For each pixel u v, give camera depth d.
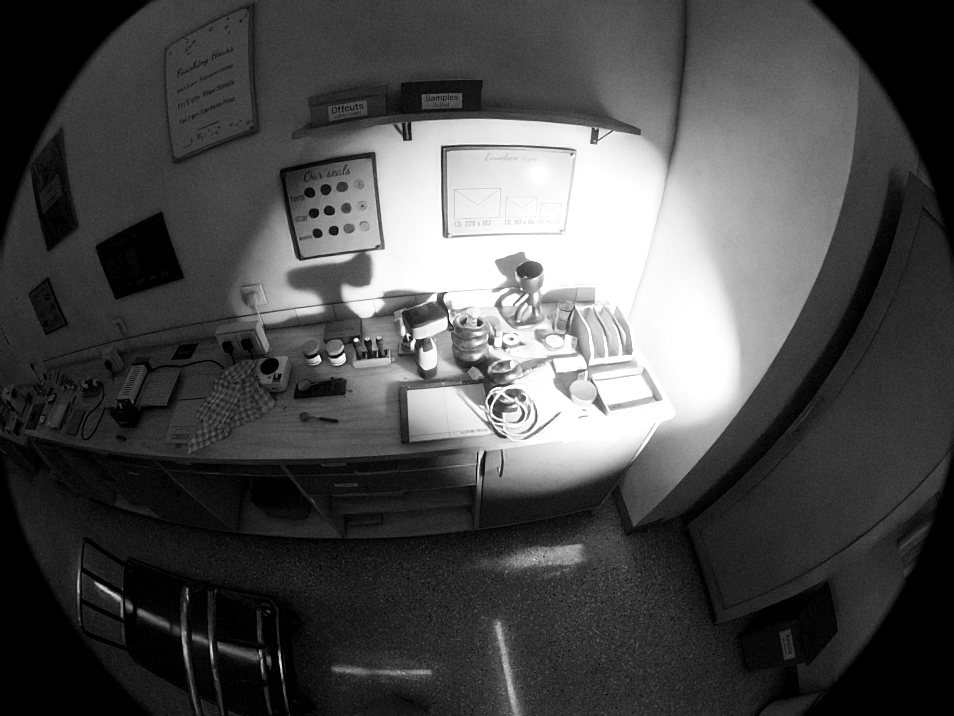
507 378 1.028
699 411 1.057
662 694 0.889
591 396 1.025
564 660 1.126
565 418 1.005
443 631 1.246
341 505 1.323
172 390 0.992
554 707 0.942
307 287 1.179
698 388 1.060
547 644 1.193
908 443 0.326
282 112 0.750
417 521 1.529
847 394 0.628
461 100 0.719
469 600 1.362
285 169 0.868
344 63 0.694
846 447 0.612
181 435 0.880
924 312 0.273
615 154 0.995
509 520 1.493
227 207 0.903
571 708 0.927
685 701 0.814
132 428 0.865
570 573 1.447
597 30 0.684
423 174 0.983
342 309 1.261
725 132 0.704
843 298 0.599
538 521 1.650
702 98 0.735
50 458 0.783
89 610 0.597
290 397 1.031
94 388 0.932
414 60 0.729
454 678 1.074
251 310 1.192
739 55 0.492
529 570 1.468
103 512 1.242
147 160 0.668
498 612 1.319
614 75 0.797
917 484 0.246
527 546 1.557
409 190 1.012
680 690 0.877
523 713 0.930
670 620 1.197
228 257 1.024
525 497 1.327
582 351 1.185
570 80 0.812
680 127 0.895
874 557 0.481
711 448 1.001
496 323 1.288
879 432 0.467
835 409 0.681
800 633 0.598
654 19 0.627
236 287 1.112
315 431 0.950
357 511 1.311
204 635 0.804
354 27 0.617
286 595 1.279
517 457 1.086
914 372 0.328
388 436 0.952
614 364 1.158
